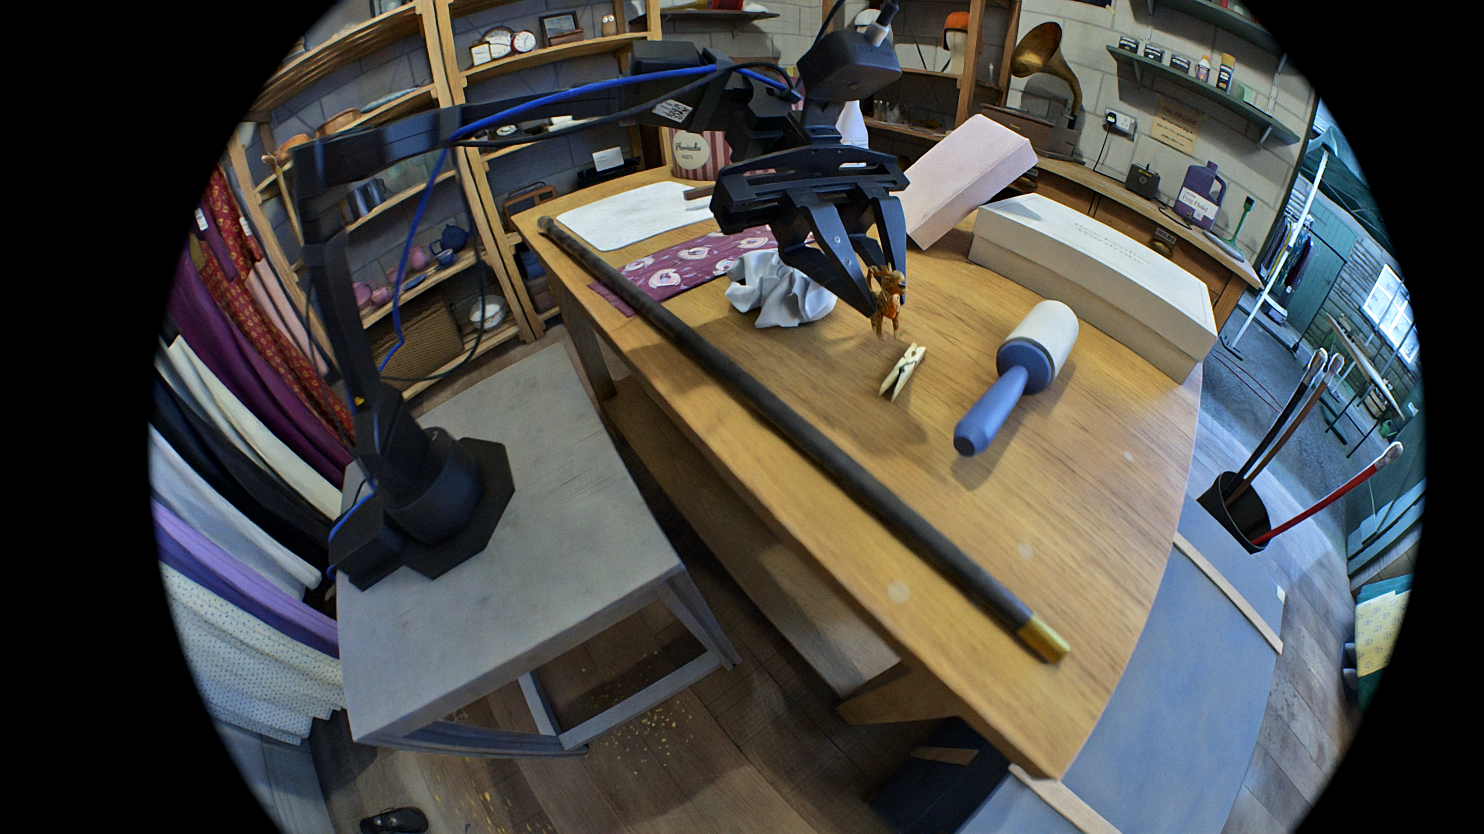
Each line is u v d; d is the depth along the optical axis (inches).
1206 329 10.97
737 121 8.92
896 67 6.23
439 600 12.98
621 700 31.72
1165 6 17.84
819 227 8.48
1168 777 11.43
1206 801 9.35
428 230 51.19
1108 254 14.43
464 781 23.46
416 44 25.69
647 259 17.92
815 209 8.36
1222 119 24.57
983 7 33.98
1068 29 34.09
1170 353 12.99
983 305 15.86
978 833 12.14
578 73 50.35
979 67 51.60
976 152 15.93
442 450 14.23
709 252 18.22
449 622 12.44
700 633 21.89
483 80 38.57
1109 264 13.50
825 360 13.08
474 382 60.77
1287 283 75.19
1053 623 7.51
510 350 66.36
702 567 40.95
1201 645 16.12
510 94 45.13
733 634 36.50
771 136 9.08
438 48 23.69
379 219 42.28
